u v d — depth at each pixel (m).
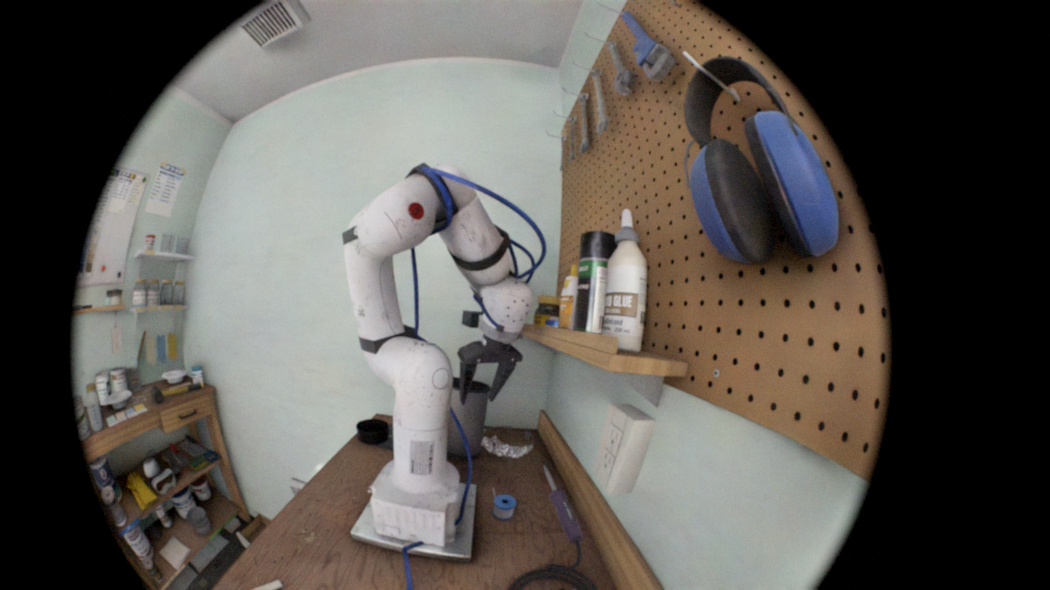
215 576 0.339
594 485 0.384
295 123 0.614
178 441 0.638
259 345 0.749
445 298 0.741
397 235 0.246
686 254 0.203
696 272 0.191
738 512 0.108
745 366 0.129
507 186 0.695
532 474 0.532
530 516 0.391
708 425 0.180
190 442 0.686
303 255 0.710
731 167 0.075
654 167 0.231
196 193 0.567
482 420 0.579
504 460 0.589
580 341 0.269
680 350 0.217
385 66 0.585
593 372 0.476
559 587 0.233
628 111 0.248
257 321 0.736
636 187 0.284
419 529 0.289
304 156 0.650
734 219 0.085
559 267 0.681
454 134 0.663
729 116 0.077
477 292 0.474
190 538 0.369
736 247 0.097
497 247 0.346
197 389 0.653
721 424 0.162
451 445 0.572
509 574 0.261
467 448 0.416
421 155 0.673
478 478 0.505
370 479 0.444
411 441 0.310
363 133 0.649
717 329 0.165
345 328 0.747
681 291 0.217
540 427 0.753
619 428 0.297
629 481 0.279
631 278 0.235
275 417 0.788
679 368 0.203
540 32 0.399
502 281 0.417
